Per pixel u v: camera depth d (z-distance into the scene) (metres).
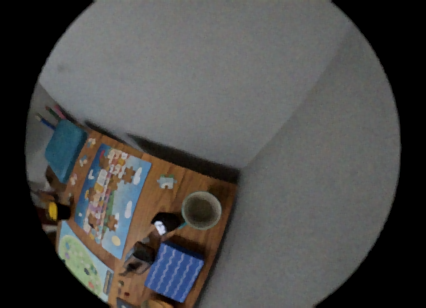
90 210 0.302
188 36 0.146
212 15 0.110
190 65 0.195
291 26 0.092
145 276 0.241
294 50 0.118
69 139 0.502
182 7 0.103
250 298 0.096
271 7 0.080
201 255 0.289
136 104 0.354
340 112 0.089
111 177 0.366
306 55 0.115
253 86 0.197
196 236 0.319
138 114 0.409
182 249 0.284
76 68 0.233
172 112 0.341
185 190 0.375
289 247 0.102
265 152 0.320
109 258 0.244
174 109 0.326
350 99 0.074
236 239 0.282
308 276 0.054
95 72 0.248
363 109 0.058
